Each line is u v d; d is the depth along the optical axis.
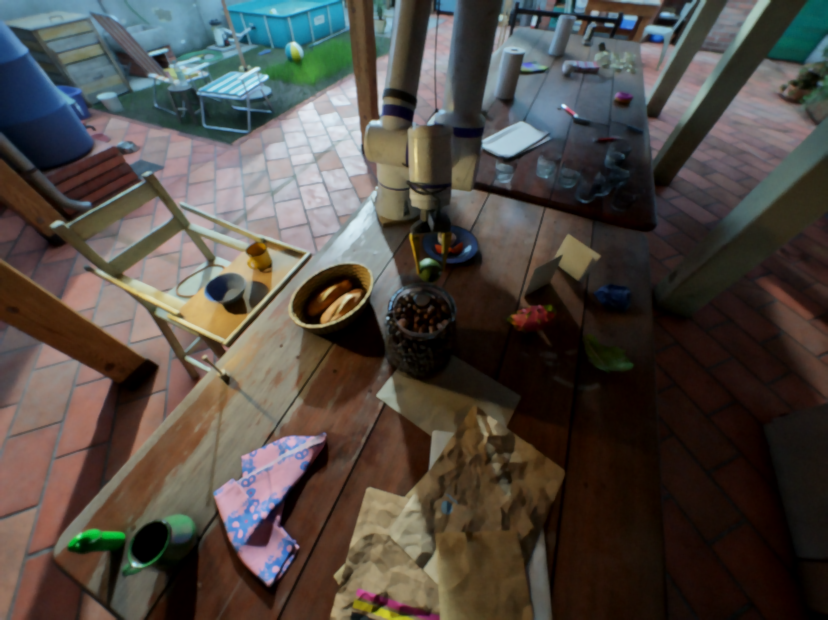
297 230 2.309
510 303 0.931
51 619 1.039
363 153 3.032
